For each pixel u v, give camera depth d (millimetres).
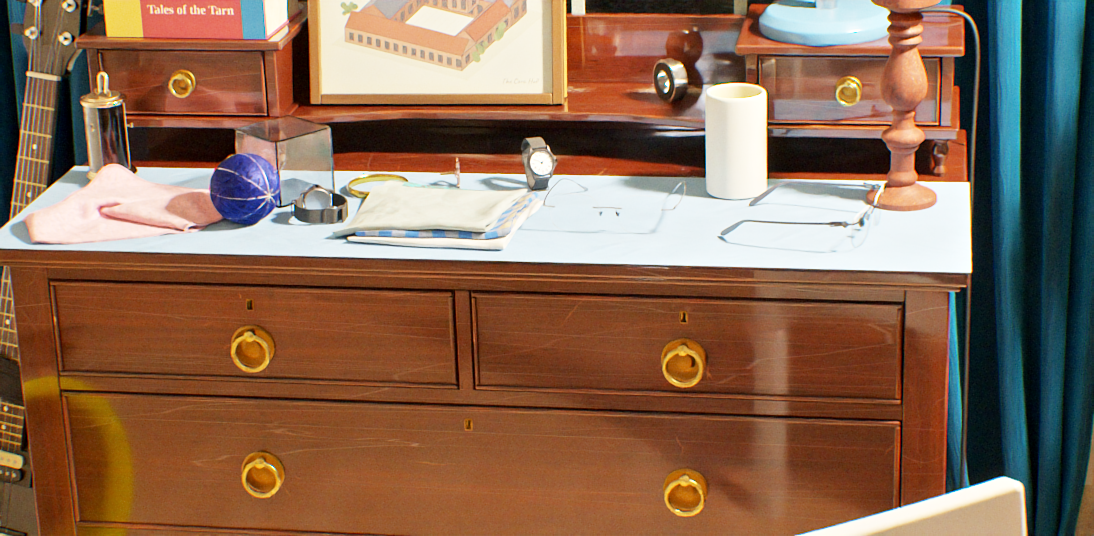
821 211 2454
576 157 2676
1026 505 2892
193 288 2431
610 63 2753
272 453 2484
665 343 2362
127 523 2542
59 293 2464
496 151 2710
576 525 2449
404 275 2378
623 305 2356
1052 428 2847
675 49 2733
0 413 2859
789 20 2531
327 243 2413
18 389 2839
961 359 2919
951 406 2860
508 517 2460
